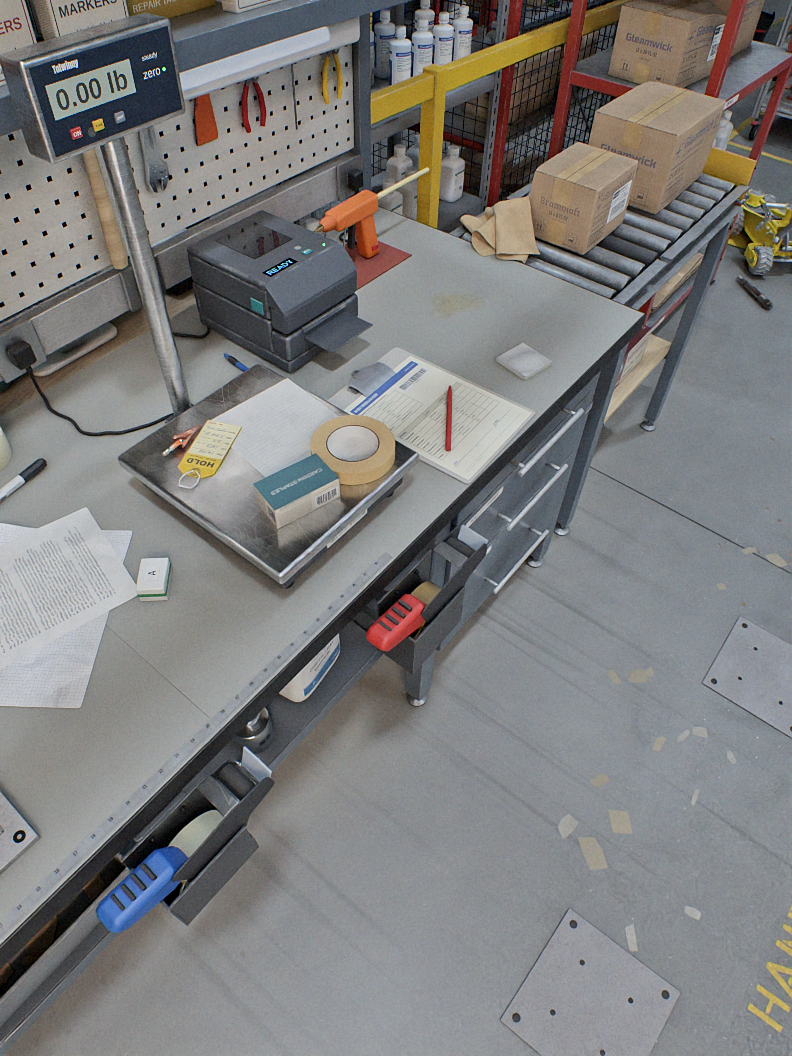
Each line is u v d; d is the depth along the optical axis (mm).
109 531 1078
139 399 1278
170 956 1464
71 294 1249
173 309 1707
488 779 1727
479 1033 1384
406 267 1580
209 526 984
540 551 2072
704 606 2062
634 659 1946
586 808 1683
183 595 1006
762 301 3085
